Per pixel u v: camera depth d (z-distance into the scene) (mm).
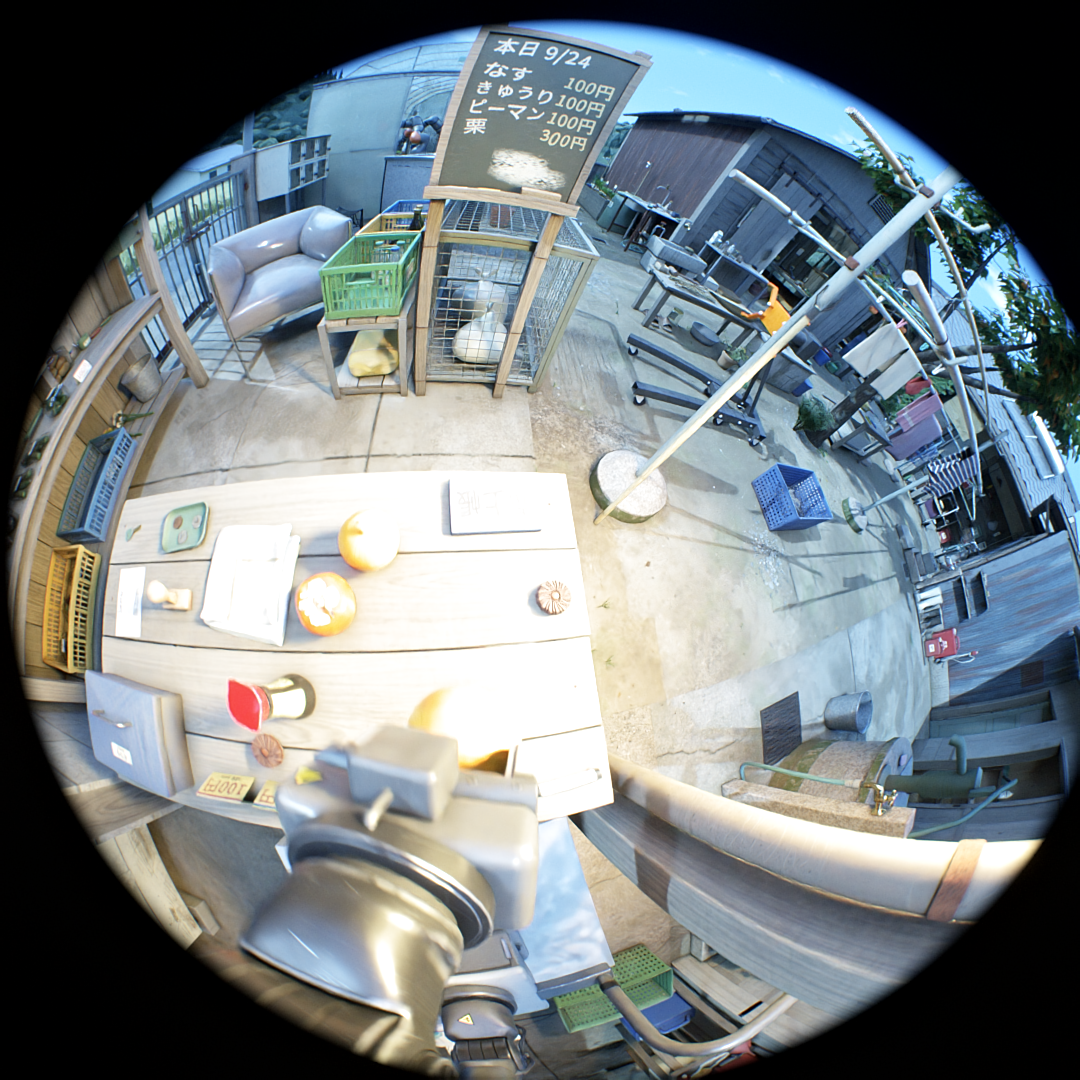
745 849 194
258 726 189
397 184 1236
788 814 804
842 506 2335
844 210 1456
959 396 362
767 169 1317
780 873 149
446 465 1262
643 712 1192
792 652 1558
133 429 551
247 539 332
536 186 501
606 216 3114
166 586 260
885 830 428
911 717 2011
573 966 307
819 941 64
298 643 334
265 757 252
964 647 2021
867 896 70
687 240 2620
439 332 1497
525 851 72
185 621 265
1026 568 1216
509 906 63
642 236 3202
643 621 1317
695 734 1226
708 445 1840
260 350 1100
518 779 117
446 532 451
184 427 840
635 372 1864
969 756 1053
